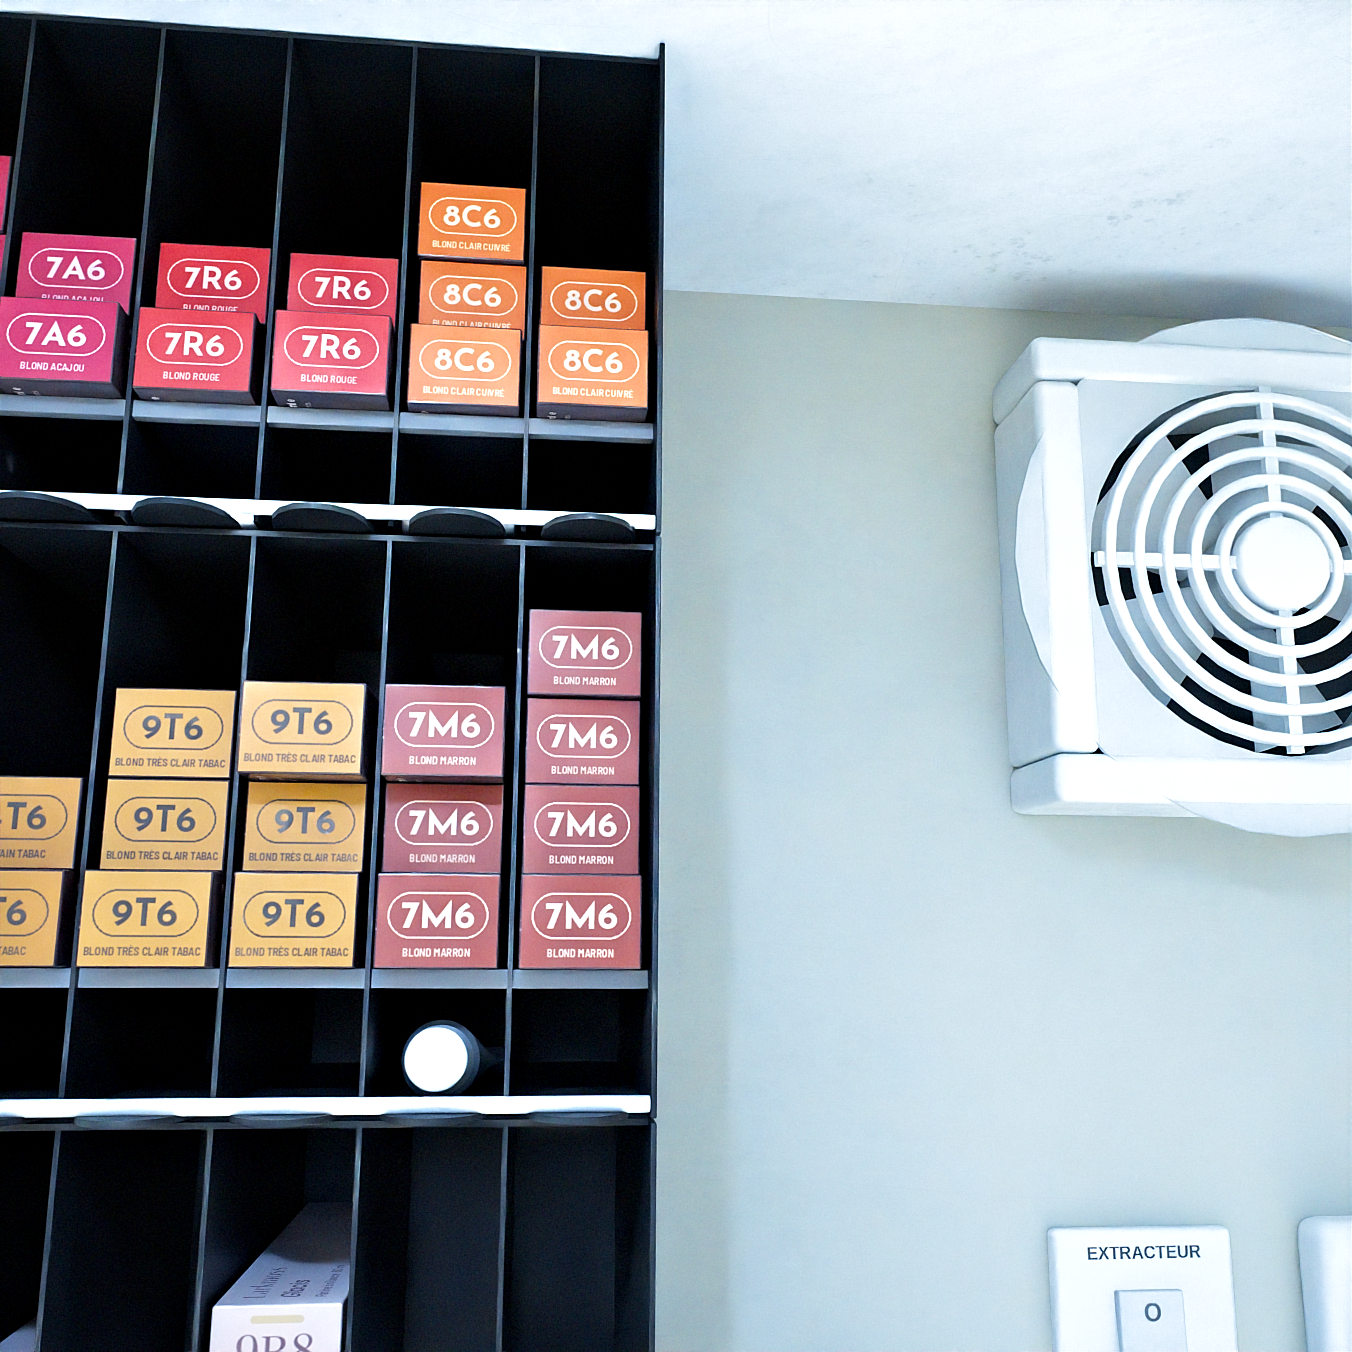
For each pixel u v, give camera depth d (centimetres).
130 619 44.9
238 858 42.4
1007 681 63.3
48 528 43.1
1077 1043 60.9
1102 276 64.9
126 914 40.0
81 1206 41.5
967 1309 58.0
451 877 41.5
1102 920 62.2
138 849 41.7
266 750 41.1
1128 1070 60.8
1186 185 57.1
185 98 49.8
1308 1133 61.1
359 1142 40.3
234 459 49.6
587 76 49.6
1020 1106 60.0
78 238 45.4
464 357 45.3
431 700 41.9
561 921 41.3
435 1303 55.5
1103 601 64.8
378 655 60.8
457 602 52.1
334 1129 56.5
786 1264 57.6
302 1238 48.6
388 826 42.5
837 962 60.5
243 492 53.2
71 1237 40.7
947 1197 58.9
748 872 60.9
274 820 42.4
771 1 46.1
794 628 63.5
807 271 64.5
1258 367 62.0
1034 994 61.1
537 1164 57.0
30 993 48.4
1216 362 61.8
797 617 63.6
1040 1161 59.6
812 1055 59.5
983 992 60.9
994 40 48.0
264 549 45.0
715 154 55.0
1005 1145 59.6
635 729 44.2
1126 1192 59.7
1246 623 61.2
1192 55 48.8
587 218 59.3
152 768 42.3
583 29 47.6
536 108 48.1
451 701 42.0
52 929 40.0
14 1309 47.7
